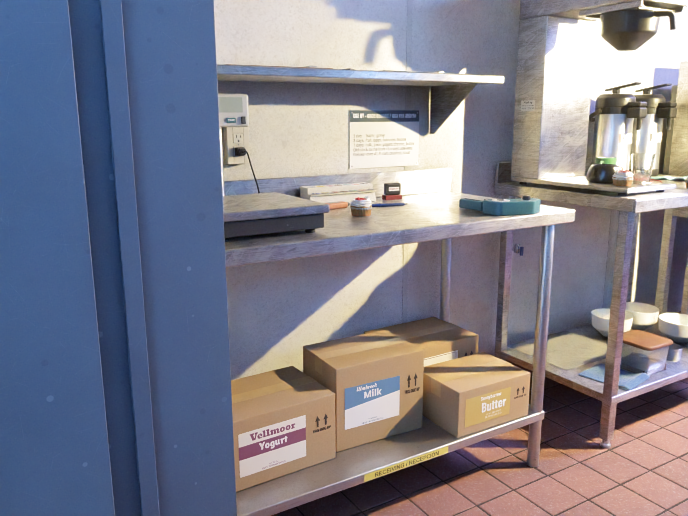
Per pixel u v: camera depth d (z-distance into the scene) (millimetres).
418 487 2023
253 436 1652
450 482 2050
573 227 2866
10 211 837
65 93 846
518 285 2746
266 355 2155
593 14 2134
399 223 1701
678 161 2901
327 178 2129
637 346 2362
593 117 2802
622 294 2127
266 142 2015
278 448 1702
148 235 983
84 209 885
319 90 2079
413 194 2333
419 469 2126
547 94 2327
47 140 845
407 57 2232
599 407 2573
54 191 861
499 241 2637
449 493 1989
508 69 2491
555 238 2816
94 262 948
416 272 2434
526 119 2395
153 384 1031
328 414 1777
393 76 1899
